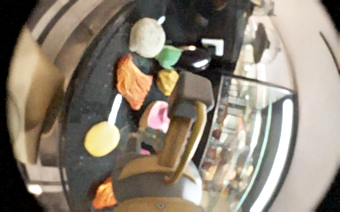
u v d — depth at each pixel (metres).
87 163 0.107
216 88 0.456
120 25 0.123
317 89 0.517
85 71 0.097
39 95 0.065
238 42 0.290
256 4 0.153
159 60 0.227
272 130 0.463
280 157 0.289
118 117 0.172
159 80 0.243
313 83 0.612
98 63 0.114
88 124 0.114
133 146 0.095
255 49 0.365
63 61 0.303
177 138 0.051
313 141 0.467
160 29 0.163
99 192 0.106
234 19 0.213
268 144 0.461
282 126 0.363
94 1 0.293
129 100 0.179
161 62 0.225
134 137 0.114
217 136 0.490
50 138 0.248
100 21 0.431
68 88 0.116
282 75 1.488
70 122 0.085
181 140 0.052
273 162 0.334
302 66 0.879
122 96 0.174
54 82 0.102
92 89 0.115
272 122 0.488
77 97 0.093
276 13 1.304
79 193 0.071
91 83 0.111
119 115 0.174
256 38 0.329
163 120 0.244
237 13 0.185
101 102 0.134
